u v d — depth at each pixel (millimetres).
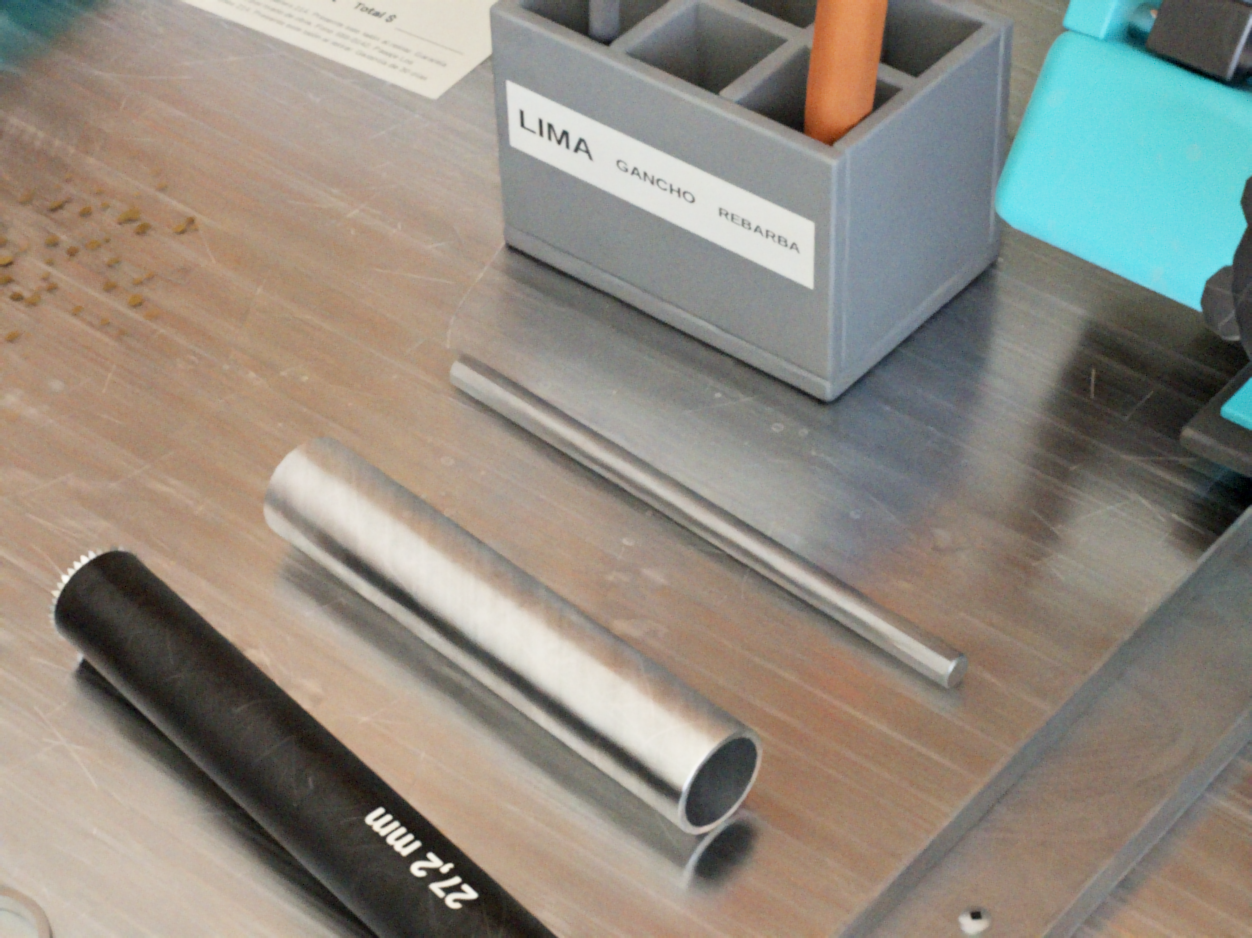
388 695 820
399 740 808
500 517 868
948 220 908
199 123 1004
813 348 888
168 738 810
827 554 854
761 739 805
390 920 741
